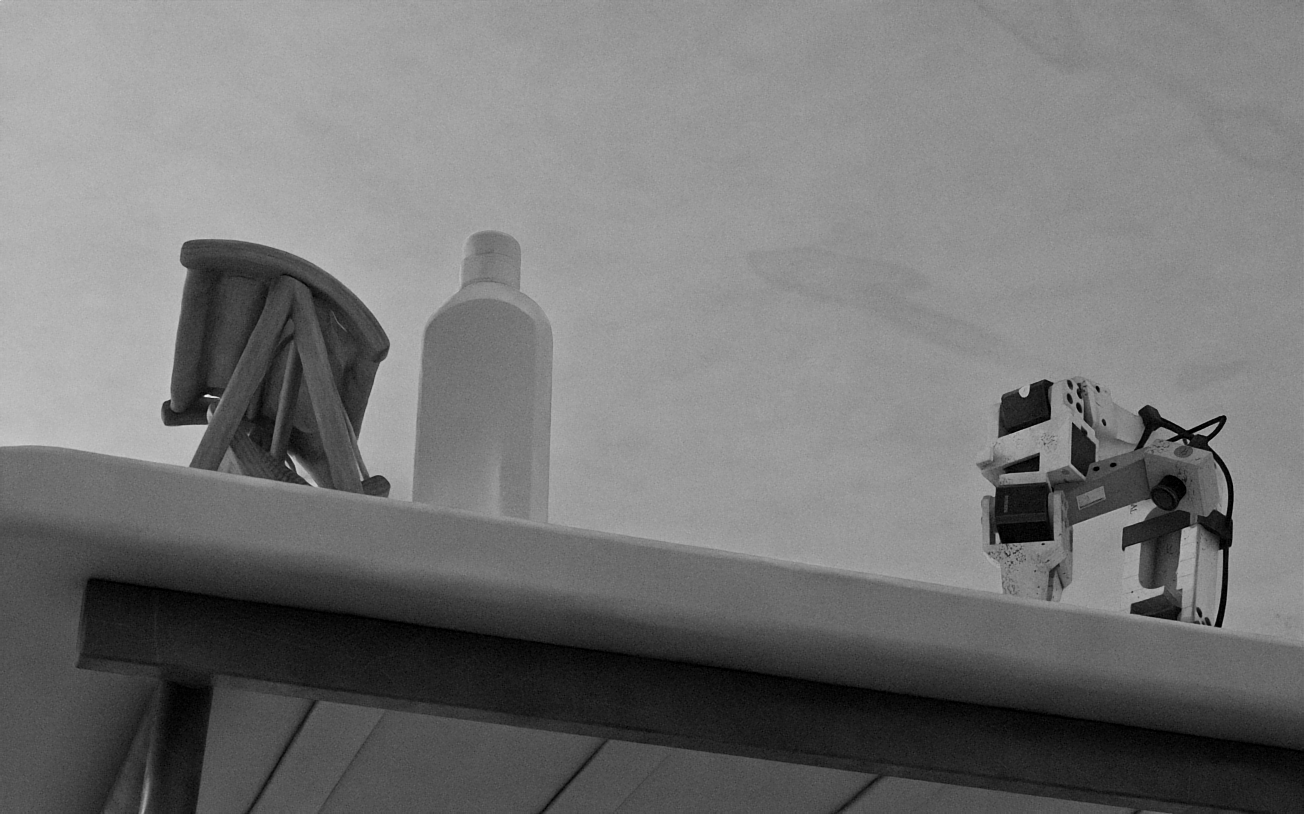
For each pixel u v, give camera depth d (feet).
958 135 11.682
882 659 3.618
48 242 12.565
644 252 12.582
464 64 11.253
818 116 11.564
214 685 3.434
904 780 3.995
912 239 12.451
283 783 4.038
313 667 3.446
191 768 3.445
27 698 3.778
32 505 3.297
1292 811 3.840
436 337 3.846
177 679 3.418
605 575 3.512
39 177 12.068
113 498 3.333
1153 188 12.040
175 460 14.569
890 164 11.892
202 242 3.906
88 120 11.657
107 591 3.402
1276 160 11.827
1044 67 11.223
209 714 3.515
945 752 3.697
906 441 14.267
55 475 3.322
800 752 3.627
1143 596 5.004
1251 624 16.377
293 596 3.452
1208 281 12.758
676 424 14.125
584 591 3.490
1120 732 3.807
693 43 11.101
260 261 3.913
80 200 12.235
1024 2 10.825
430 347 3.842
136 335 13.344
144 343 13.416
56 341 13.408
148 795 3.421
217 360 4.175
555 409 13.991
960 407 13.919
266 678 3.419
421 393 3.811
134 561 3.361
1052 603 3.733
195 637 3.412
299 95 11.469
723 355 13.456
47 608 3.495
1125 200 12.132
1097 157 11.823
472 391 3.783
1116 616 3.755
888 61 11.198
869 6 10.861
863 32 11.019
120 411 14.068
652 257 12.622
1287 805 3.842
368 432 14.248
